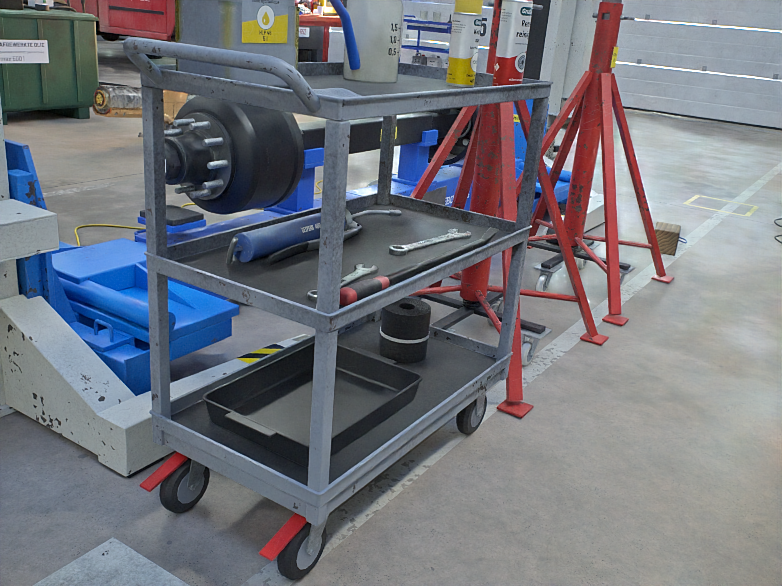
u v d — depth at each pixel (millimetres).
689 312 3057
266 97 1187
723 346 2751
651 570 1578
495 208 2413
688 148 7419
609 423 2148
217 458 1497
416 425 1603
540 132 1770
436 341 2082
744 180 6004
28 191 1822
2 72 5476
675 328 2879
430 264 1569
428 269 1577
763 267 3750
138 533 1554
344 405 1703
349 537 1597
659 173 5984
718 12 9621
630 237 4078
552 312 2930
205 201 2517
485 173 2362
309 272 1499
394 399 1653
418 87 1664
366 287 1372
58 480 1697
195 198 2546
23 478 1693
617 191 5193
